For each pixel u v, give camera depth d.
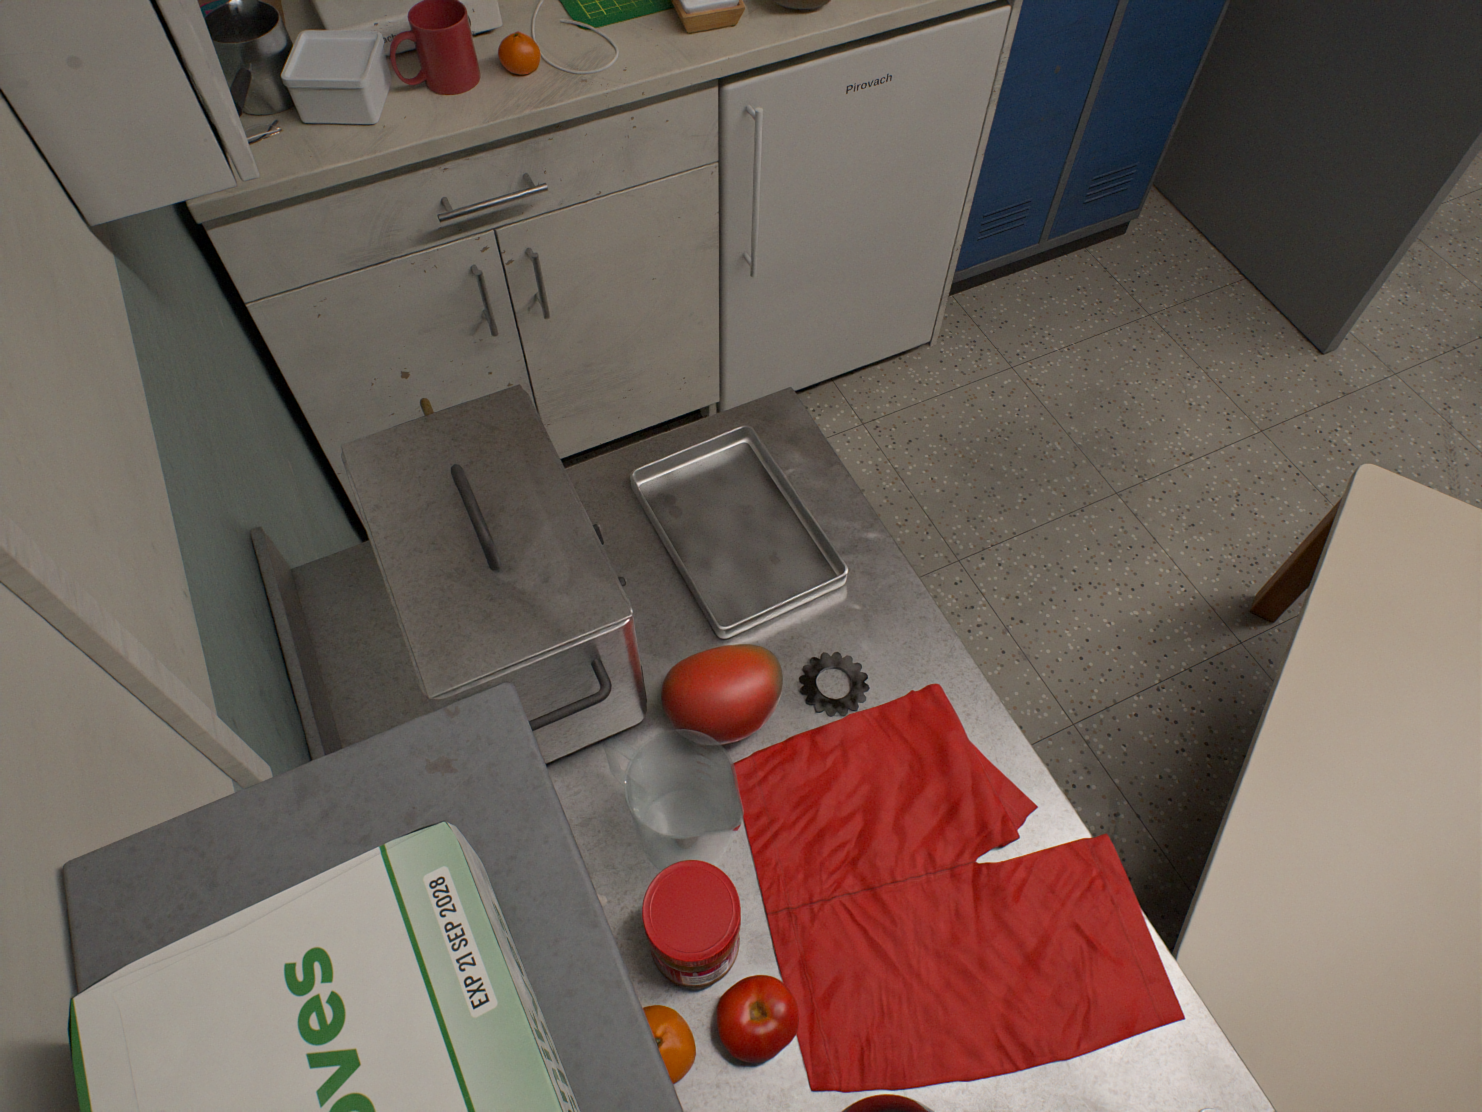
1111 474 2.229
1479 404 2.339
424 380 1.782
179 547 0.737
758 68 1.603
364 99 1.389
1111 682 1.963
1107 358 2.410
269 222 1.427
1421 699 1.483
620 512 1.104
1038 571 2.096
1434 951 1.297
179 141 0.820
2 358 0.543
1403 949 1.298
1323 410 2.328
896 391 2.353
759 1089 0.809
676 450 1.149
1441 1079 1.220
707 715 0.904
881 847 0.908
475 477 0.864
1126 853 1.788
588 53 1.522
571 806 0.930
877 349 2.305
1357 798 1.404
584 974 0.366
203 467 0.916
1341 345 2.435
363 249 1.526
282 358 1.615
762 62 1.553
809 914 0.877
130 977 0.304
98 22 0.732
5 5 0.700
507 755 0.410
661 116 1.573
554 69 1.500
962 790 0.927
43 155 0.796
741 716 0.907
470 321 1.724
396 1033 0.296
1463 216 2.683
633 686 0.888
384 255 1.550
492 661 0.772
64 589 0.467
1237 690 1.955
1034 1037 0.827
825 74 1.647
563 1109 0.290
